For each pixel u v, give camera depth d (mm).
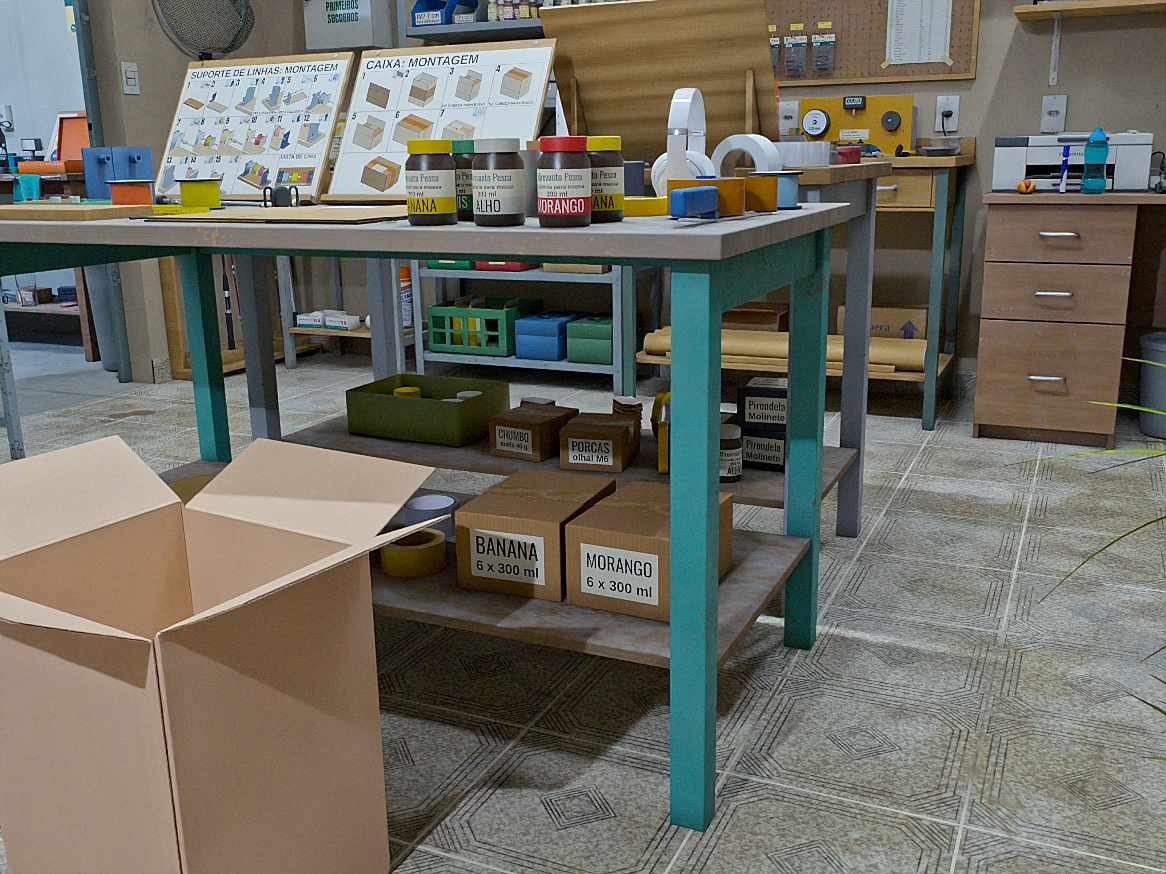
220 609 1016
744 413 2335
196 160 2278
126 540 1389
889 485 2970
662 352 3948
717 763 1639
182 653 1073
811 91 3962
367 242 1440
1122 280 3142
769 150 1794
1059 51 3603
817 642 2034
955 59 3719
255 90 2265
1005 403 3354
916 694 1835
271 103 2237
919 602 2205
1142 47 3503
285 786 1216
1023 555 2447
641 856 1426
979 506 2784
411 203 1466
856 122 3739
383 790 1366
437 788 1587
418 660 1990
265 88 2255
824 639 2046
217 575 1448
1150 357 3355
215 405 2491
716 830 1478
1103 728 1718
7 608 1013
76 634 1111
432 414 2597
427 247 1403
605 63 2058
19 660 1181
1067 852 1419
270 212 1742
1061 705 1791
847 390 2499
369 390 2791
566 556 1656
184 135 2311
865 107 3709
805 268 1770
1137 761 1625
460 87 2059
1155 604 2176
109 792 1144
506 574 1706
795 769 1620
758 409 2323
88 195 2139
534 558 1680
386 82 2133
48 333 5847
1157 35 3479
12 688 1201
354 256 2238
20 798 1246
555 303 4591
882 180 3421
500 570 1708
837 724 1744
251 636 1148
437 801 1555
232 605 999
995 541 2537
